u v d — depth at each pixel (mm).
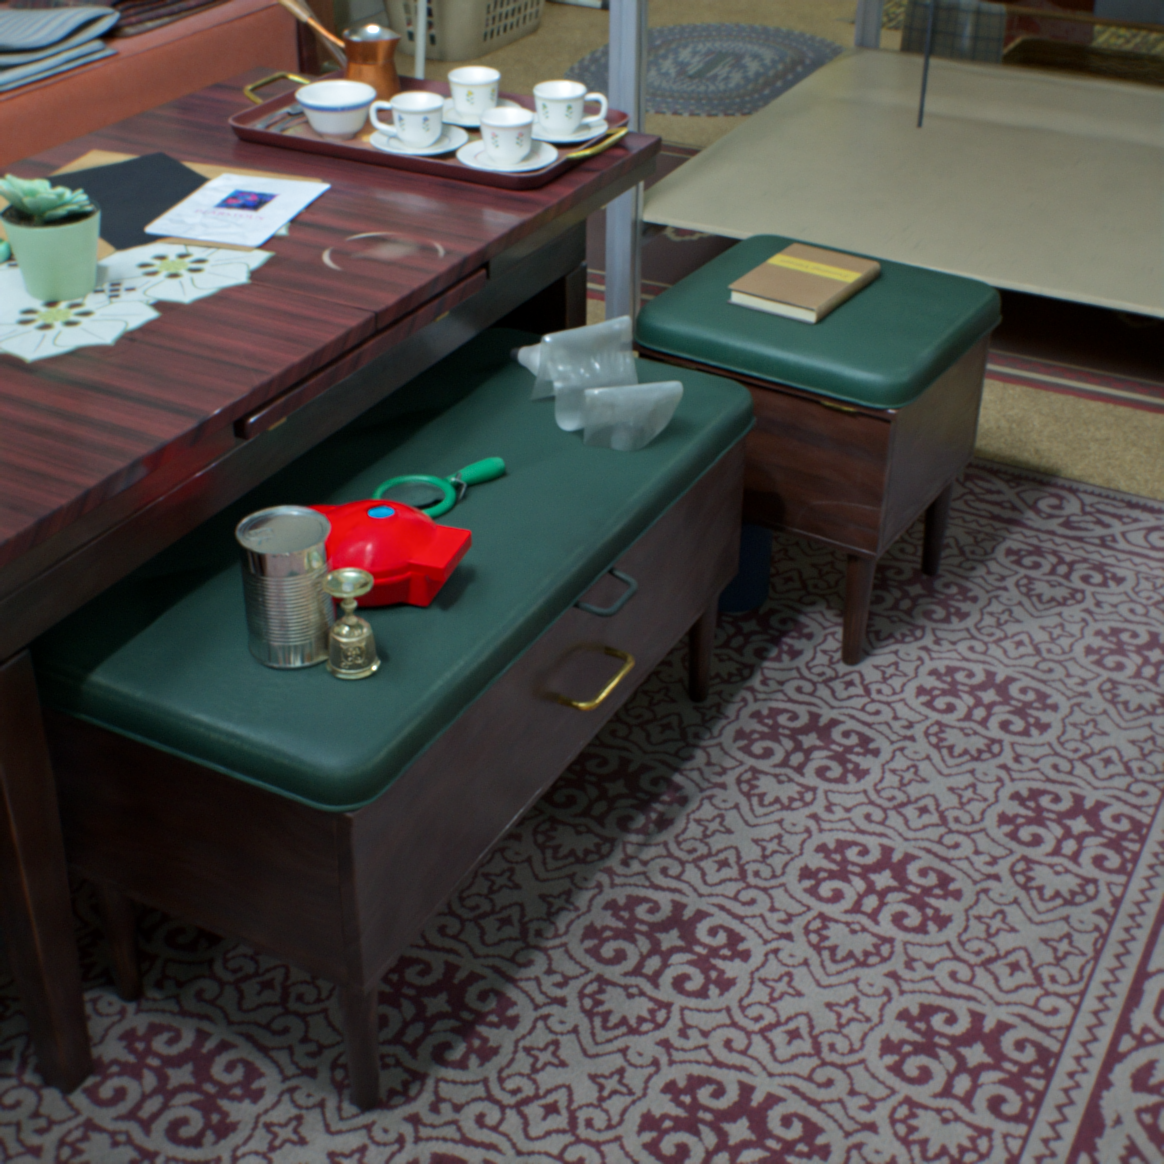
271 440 1588
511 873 1847
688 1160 1529
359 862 1391
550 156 1953
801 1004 1690
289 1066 1617
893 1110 1579
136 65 3012
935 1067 1623
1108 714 2101
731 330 2040
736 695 2127
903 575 2369
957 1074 1616
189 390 1473
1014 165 3134
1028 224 2877
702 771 1999
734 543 2005
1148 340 3049
